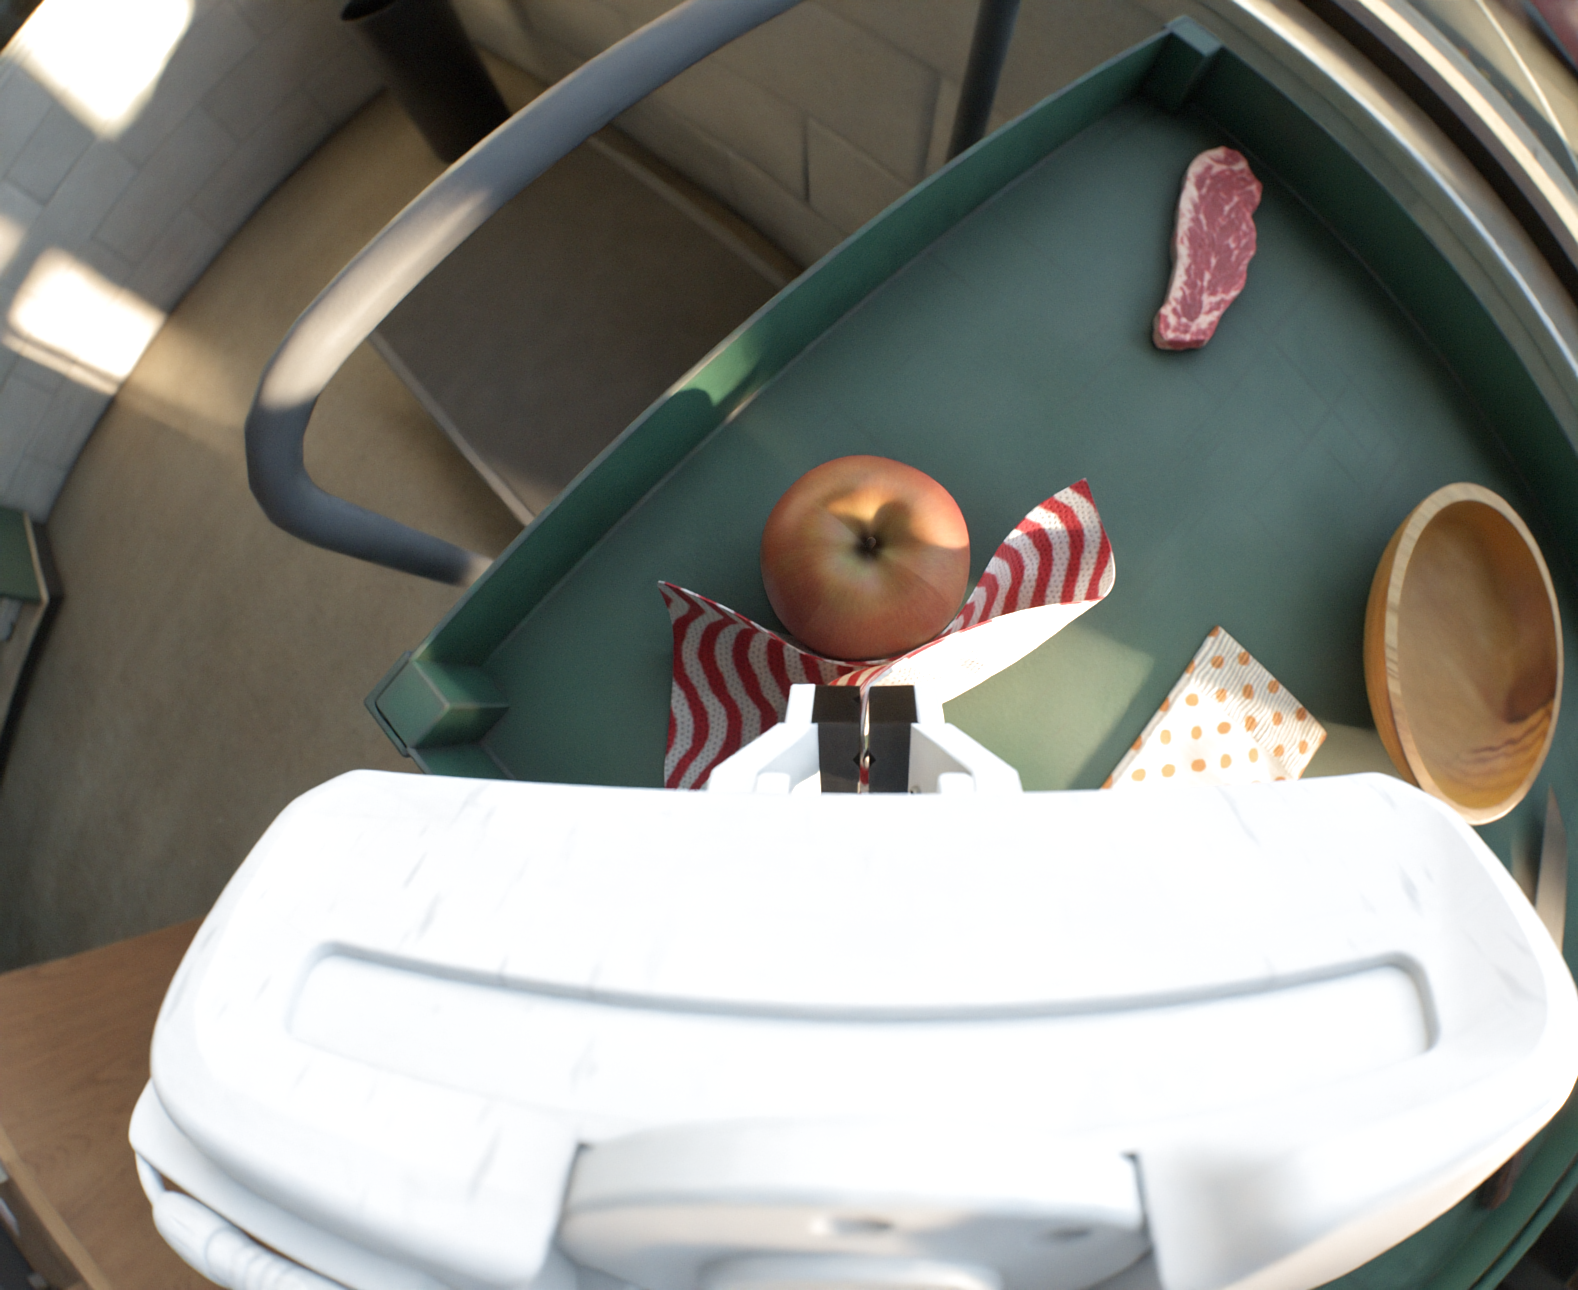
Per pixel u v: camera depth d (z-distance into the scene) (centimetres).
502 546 115.9
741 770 12.0
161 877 114.1
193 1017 6.0
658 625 27.0
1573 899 24.2
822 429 27.3
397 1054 6.4
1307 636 26.1
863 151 75.7
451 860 9.0
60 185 64.1
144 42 55.2
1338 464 26.6
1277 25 27.4
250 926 7.5
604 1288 6.3
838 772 14.0
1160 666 26.3
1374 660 22.8
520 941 7.8
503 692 27.0
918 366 27.4
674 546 27.2
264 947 7.2
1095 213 27.7
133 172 82.9
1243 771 25.6
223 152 102.6
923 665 24.3
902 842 9.2
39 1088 36.2
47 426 106.1
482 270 102.8
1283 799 9.2
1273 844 8.4
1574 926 24.0
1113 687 26.3
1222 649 26.0
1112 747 26.1
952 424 27.2
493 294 102.3
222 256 124.7
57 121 48.8
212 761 115.3
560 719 26.9
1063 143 27.9
